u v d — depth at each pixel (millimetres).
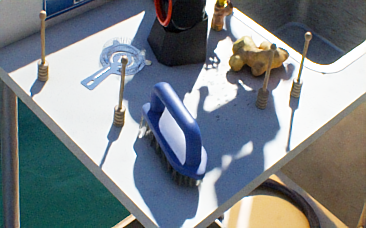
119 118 1103
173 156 1023
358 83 1301
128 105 1153
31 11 1233
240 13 1419
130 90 1183
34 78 1168
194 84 1223
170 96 1044
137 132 1108
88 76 1194
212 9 1417
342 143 2003
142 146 1085
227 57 1299
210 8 1418
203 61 1273
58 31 1279
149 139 1100
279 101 1223
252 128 1158
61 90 1156
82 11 1333
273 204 1917
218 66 1273
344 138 1992
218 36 1347
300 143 1150
